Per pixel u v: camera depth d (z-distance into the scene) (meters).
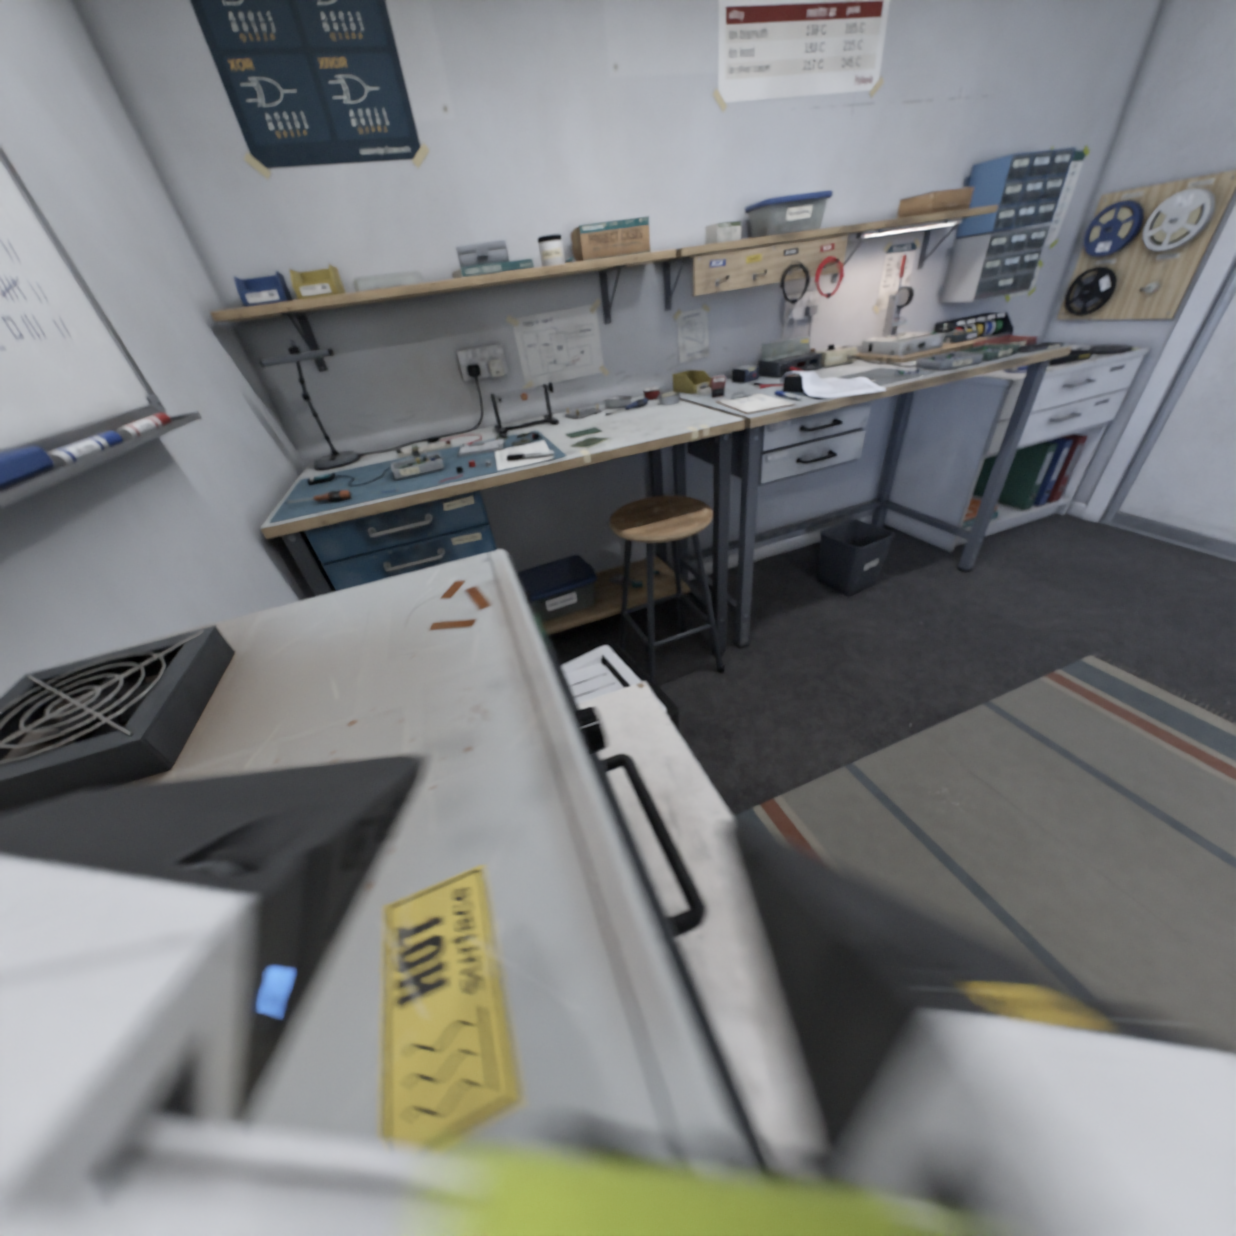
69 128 0.840
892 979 0.060
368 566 1.207
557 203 1.419
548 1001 0.152
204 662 0.312
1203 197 1.684
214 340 1.167
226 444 1.066
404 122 1.231
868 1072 0.061
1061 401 1.941
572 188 1.412
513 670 0.293
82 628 0.566
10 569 0.502
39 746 0.290
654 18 1.284
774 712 1.563
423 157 1.275
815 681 1.655
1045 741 1.345
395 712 0.275
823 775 1.349
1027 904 1.026
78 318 0.700
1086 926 0.981
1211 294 1.760
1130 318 1.980
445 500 1.186
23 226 0.648
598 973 0.157
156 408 0.816
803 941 0.079
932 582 2.052
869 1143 0.058
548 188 1.394
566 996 0.152
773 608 2.041
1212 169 1.689
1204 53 1.636
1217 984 0.883
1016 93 1.682
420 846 0.203
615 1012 0.148
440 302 1.449
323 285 1.205
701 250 1.416
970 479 2.050
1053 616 1.776
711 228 1.464
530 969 0.160
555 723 0.252
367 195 1.278
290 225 1.259
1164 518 2.083
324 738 0.264
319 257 1.309
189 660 0.302
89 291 0.736
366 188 1.270
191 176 1.161
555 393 1.691
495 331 1.534
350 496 1.141
